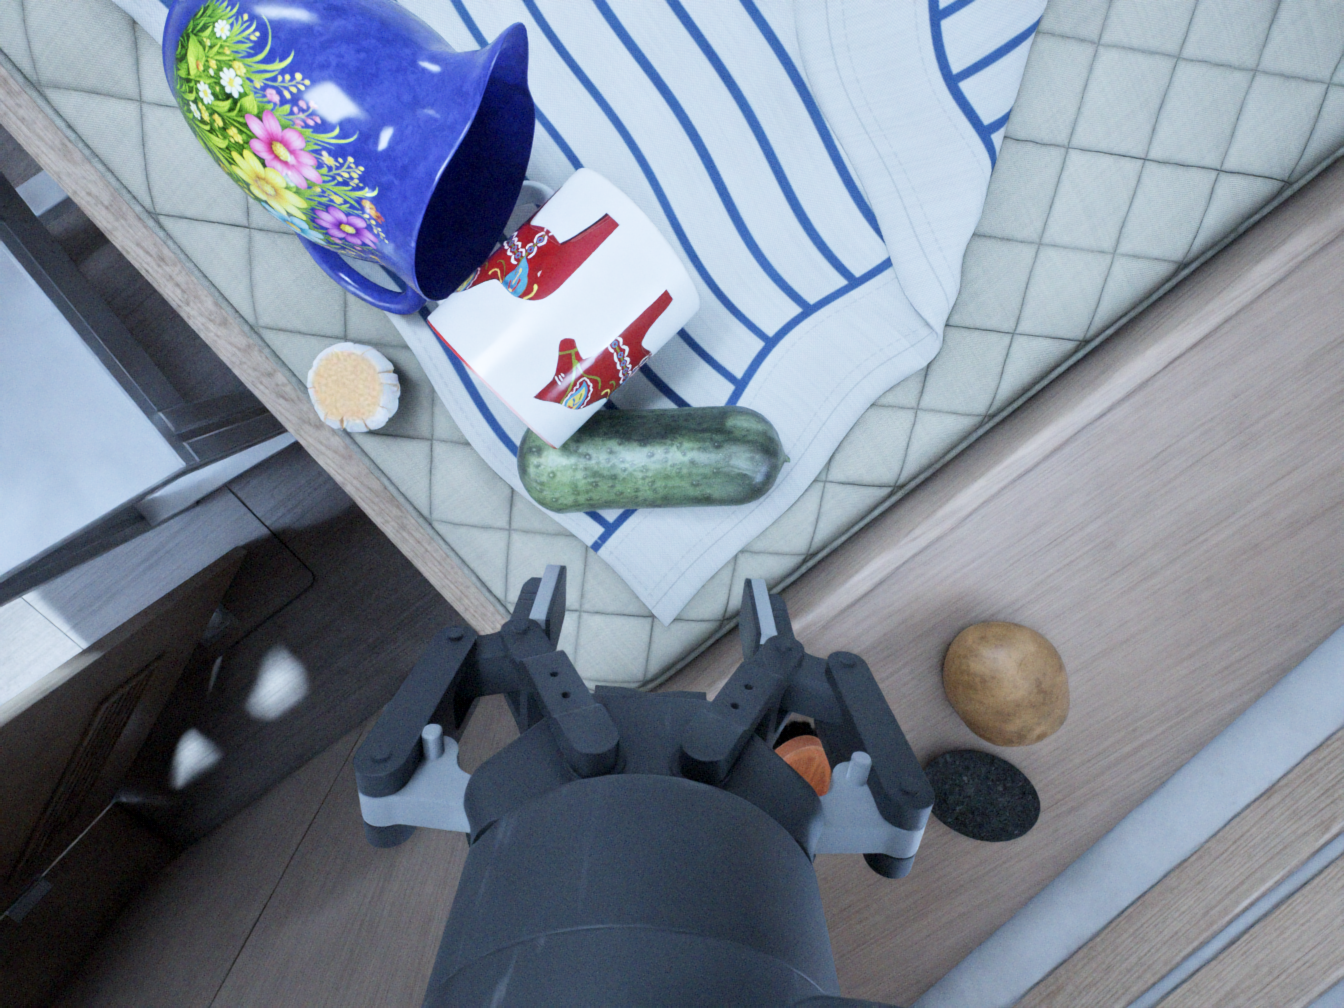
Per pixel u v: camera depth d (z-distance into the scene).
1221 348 0.439
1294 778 0.479
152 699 1.118
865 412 0.423
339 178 0.257
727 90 0.356
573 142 0.357
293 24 0.242
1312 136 0.396
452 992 0.104
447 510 0.421
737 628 0.481
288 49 0.242
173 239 0.372
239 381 1.066
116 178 0.361
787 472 0.422
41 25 0.329
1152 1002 0.473
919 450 0.435
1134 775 0.543
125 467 0.453
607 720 0.166
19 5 0.326
